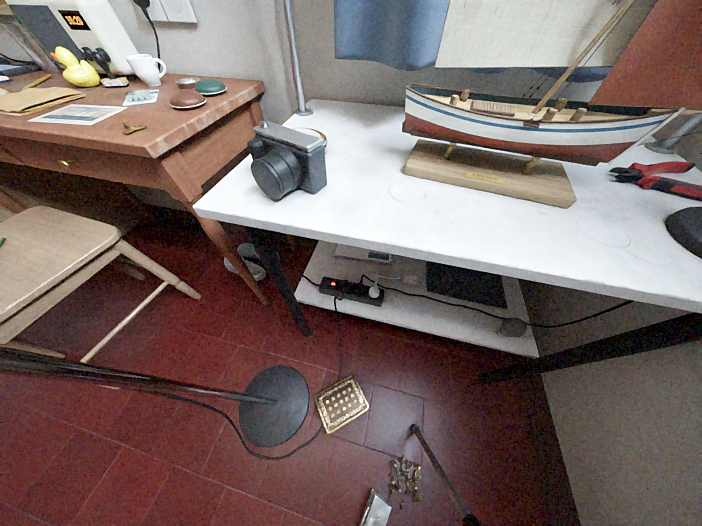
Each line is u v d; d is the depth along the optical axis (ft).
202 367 2.761
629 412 1.582
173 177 1.462
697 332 1.019
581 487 1.785
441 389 2.624
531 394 2.469
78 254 1.947
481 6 0.816
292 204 1.048
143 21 1.900
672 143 1.365
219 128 1.795
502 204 1.056
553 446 2.089
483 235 0.924
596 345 1.425
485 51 0.894
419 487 2.112
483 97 1.093
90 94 1.750
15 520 1.969
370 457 2.244
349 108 1.861
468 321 2.203
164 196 3.896
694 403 1.294
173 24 1.864
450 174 1.124
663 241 0.908
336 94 1.978
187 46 1.968
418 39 1.124
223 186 1.137
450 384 2.657
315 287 2.441
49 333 3.018
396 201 1.066
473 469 2.192
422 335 3.027
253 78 2.042
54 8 1.649
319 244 2.844
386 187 1.139
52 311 3.220
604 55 0.796
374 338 2.998
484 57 0.906
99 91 1.800
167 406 2.505
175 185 1.511
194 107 1.538
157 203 4.132
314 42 1.731
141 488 2.098
